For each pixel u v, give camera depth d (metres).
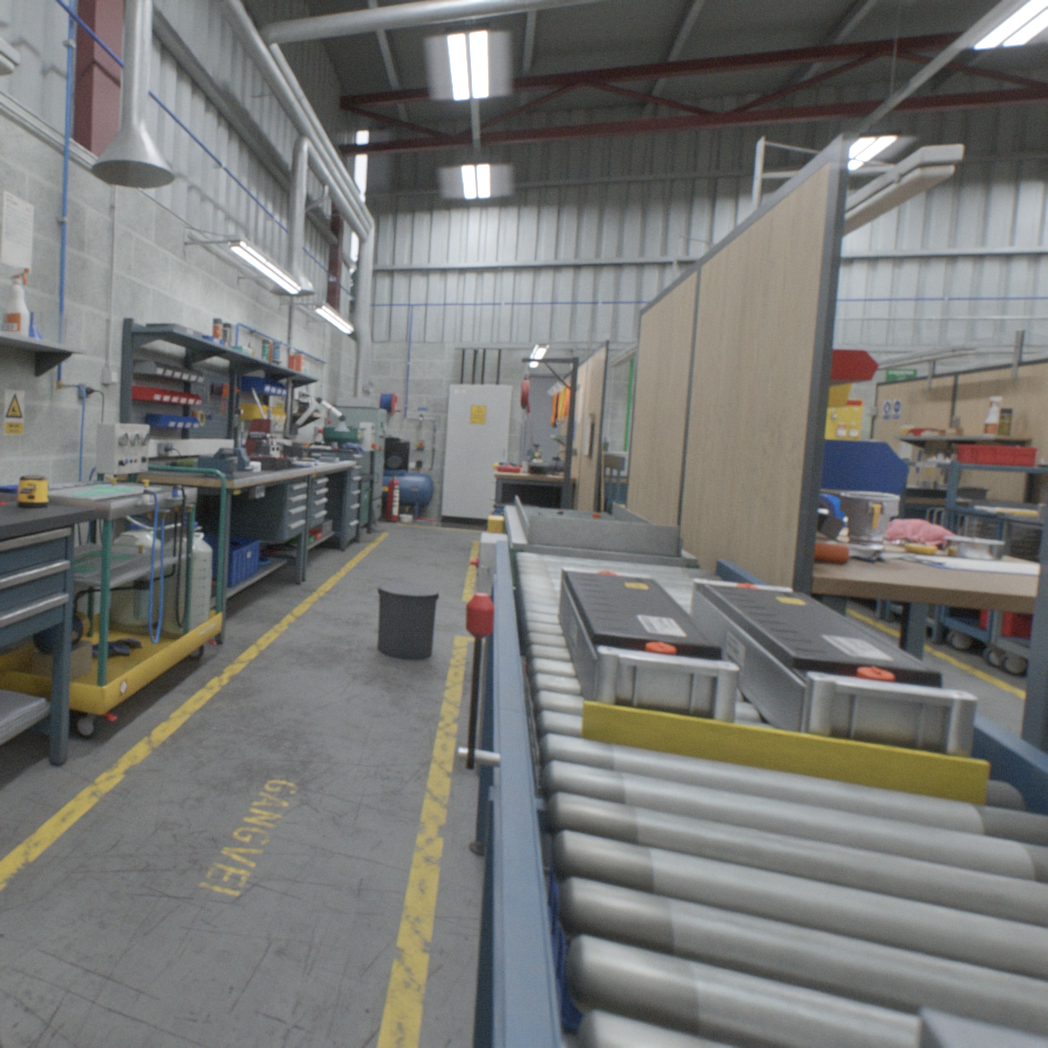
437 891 1.906
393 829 2.195
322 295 9.162
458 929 1.762
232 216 5.938
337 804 2.328
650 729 0.894
